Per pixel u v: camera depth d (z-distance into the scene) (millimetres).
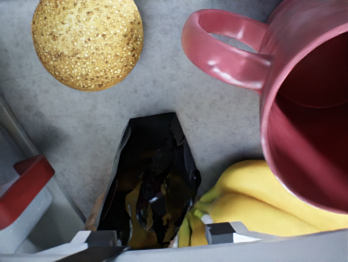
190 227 237
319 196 131
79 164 266
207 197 243
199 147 240
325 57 196
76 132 253
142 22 209
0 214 187
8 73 242
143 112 236
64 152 263
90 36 180
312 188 134
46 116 252
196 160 245
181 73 219
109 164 261
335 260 67
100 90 213
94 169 265
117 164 198
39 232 304
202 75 218
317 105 209
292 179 130
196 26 134
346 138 173
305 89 206
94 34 180
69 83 202
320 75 201
